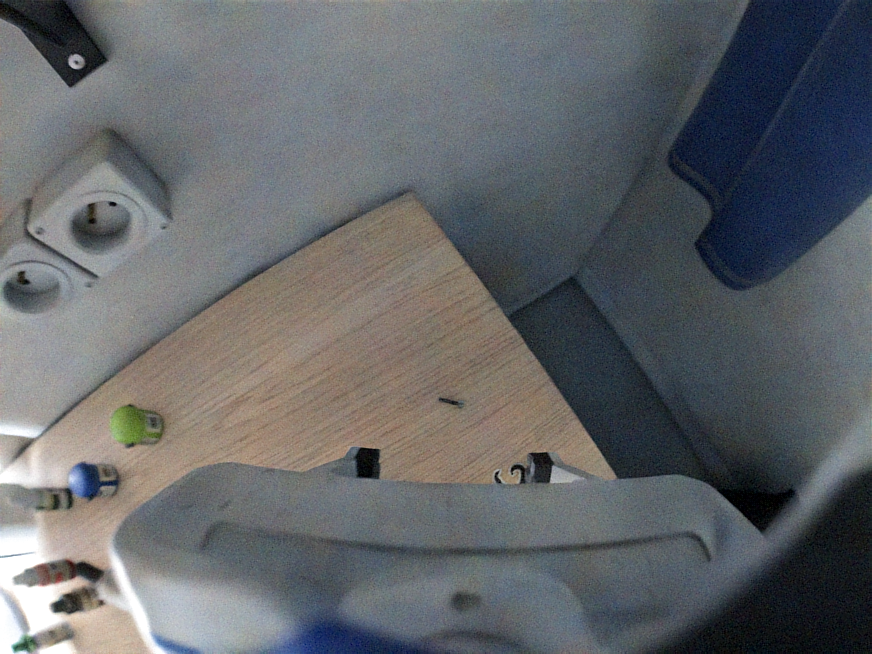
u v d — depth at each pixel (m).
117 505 0.252
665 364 0.938
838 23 0.167
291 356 0.295
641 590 0.066
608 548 0.086
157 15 0.109
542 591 0.060
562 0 0.223
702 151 0.471
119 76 0.121
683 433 0.981
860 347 0.376
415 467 0.267
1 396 0.204
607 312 1.076
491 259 0.655
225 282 0.315
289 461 0.269
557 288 1.136
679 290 0.754
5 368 0.191
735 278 0.447
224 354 0.297
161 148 0.173
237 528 0.088
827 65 0.199
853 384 0.407
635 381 1.037
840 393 0.439
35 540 0.229
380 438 0.274
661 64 0.362
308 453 0.271
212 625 0.054
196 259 0.268
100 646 0.201
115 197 0.146
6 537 0.192
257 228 0.285
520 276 0.849
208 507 0.092
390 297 0.310
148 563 0.055
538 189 0.512
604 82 0.351
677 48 0.342
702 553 0.077
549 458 0.162
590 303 1.119
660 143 0.583
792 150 0.285
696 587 0.062
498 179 0.432
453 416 0.278
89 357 0.262
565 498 0.110
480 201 0.457
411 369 0.290
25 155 0.111
